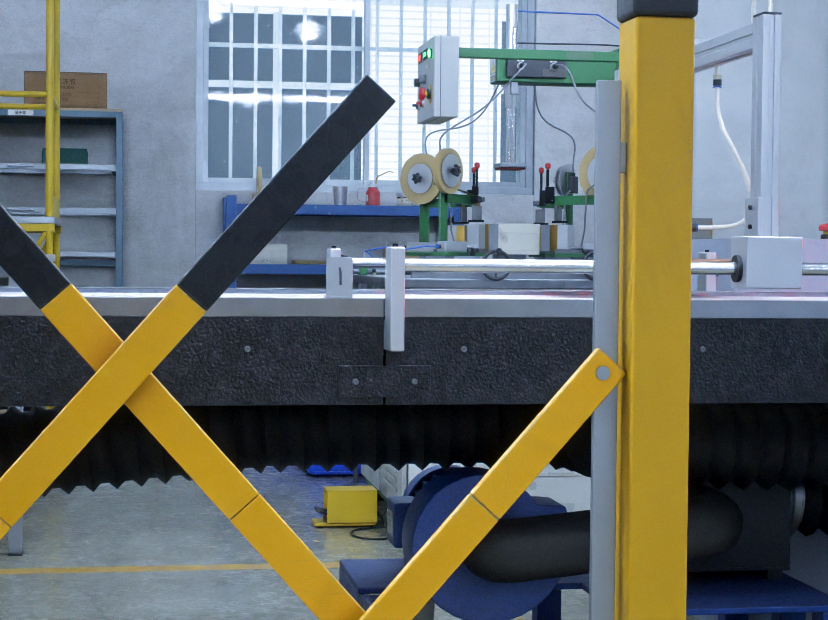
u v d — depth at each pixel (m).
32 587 4.413
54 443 1.577
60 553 4.916
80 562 4.776
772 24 2.622
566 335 2.635
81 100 8.354
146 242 8.809
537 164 9.126
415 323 2.596
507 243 5.551
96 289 3.120
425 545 1.639
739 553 3.209
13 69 8.673
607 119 1.664
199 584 4.475
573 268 2.582
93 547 5.022
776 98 2.624
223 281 1.597
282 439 3.176
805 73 6.495
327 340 2.576
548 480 5.206
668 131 1.648
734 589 3.133
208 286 1.595
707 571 3.200
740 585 3.172
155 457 3.156
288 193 1.604
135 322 2.529
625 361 1.670
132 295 2.700
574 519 2.913
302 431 3.170
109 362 1.582
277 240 8.917
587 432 3.062
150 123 8.792
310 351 2.572
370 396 2.584
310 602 1.643
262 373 2.561
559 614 3.431
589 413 1.658
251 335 2.557
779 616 3.196
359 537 5.225
